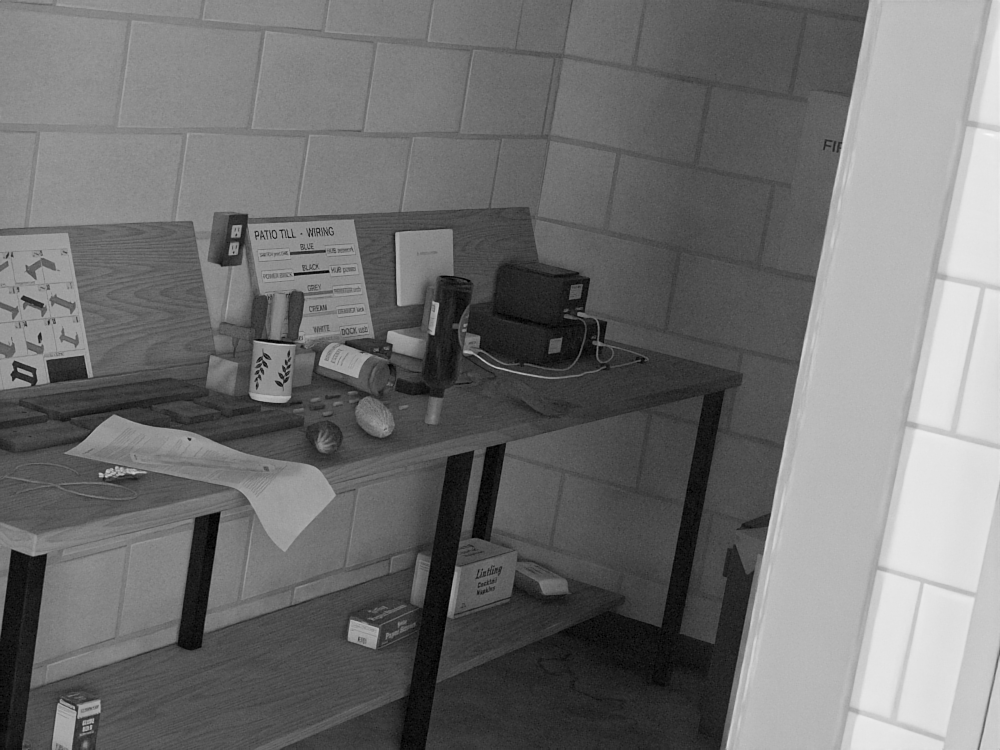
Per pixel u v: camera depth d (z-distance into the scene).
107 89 4.147
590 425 5.804
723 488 5.624
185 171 4.422
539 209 5.829
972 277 1.385
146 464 3.610
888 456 1.406
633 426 5.741
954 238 1.389
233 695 4.449
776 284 5.505
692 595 5.693
